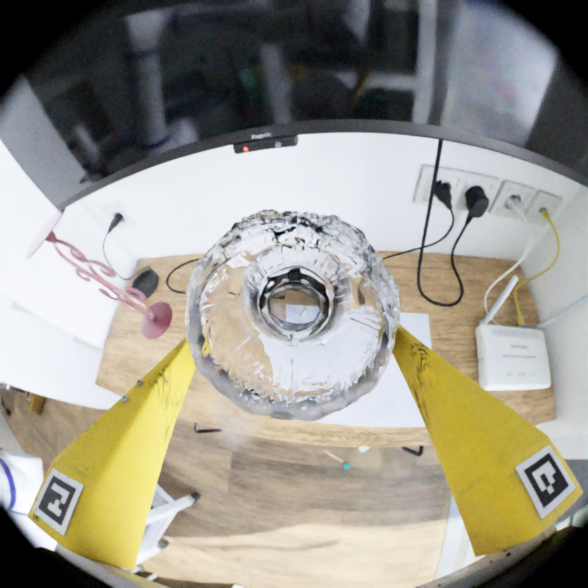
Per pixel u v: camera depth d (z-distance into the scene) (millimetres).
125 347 465
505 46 59
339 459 793
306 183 364
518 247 390
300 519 681
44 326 574
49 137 139
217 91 147
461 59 90
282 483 770
